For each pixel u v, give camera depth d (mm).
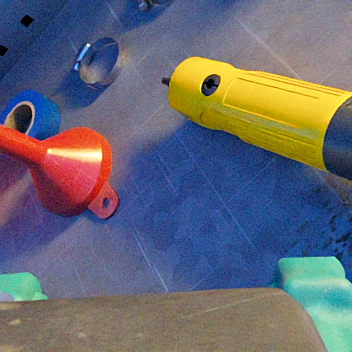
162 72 382
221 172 322
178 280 315
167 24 396
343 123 230
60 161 366
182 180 338
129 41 416
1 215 441
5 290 108
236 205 308
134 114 385
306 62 311
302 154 252
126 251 346
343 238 264
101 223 369
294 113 249
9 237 425
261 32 339
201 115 302
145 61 397
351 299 103
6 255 420
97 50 435
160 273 324
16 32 487
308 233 276
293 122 249
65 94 444
